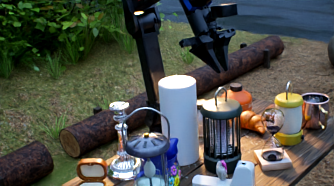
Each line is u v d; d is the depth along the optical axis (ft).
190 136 4.075
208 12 3.490
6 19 11.173
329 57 12.329
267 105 5.273
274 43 12.800
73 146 8.432
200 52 3.544
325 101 4.669
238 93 5.027
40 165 7.682
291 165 3.997
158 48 4.316
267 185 3.796
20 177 7.425
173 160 3.530
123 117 3.924
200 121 4.598
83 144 8.345
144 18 4.207
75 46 11.161
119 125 3.967
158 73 4.332
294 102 4.223
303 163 4.074
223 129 3.952
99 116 8.802
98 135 8.580
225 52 3.524
